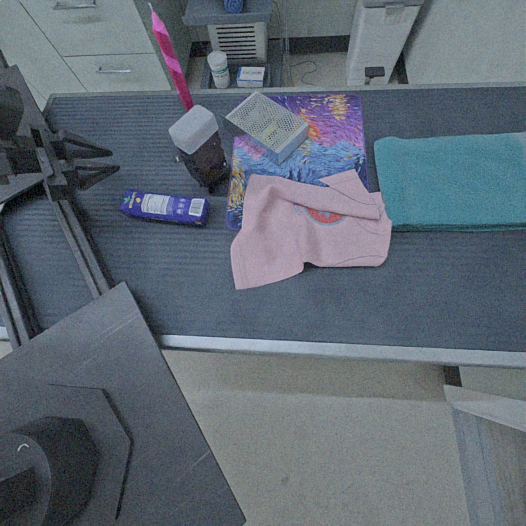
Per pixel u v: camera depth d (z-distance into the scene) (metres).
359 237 0.482
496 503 0.979
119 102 0.641
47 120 0.637
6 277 0.473
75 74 1.440
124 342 0.415
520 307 0.429
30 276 0.504
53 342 0.423
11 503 0.263
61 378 0.404
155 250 0.505
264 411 1.126
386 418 1.089
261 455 1.075
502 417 0.818
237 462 1.073
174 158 0.571
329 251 0.476
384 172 0.498
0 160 0.377
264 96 0.562
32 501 0.282
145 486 0.352
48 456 0.301
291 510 1.011
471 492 0.994
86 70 1.415
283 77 1.765
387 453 1.050
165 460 0.360
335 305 0.449
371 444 1.063
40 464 0.296
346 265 0.461
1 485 0.255
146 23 1.220
